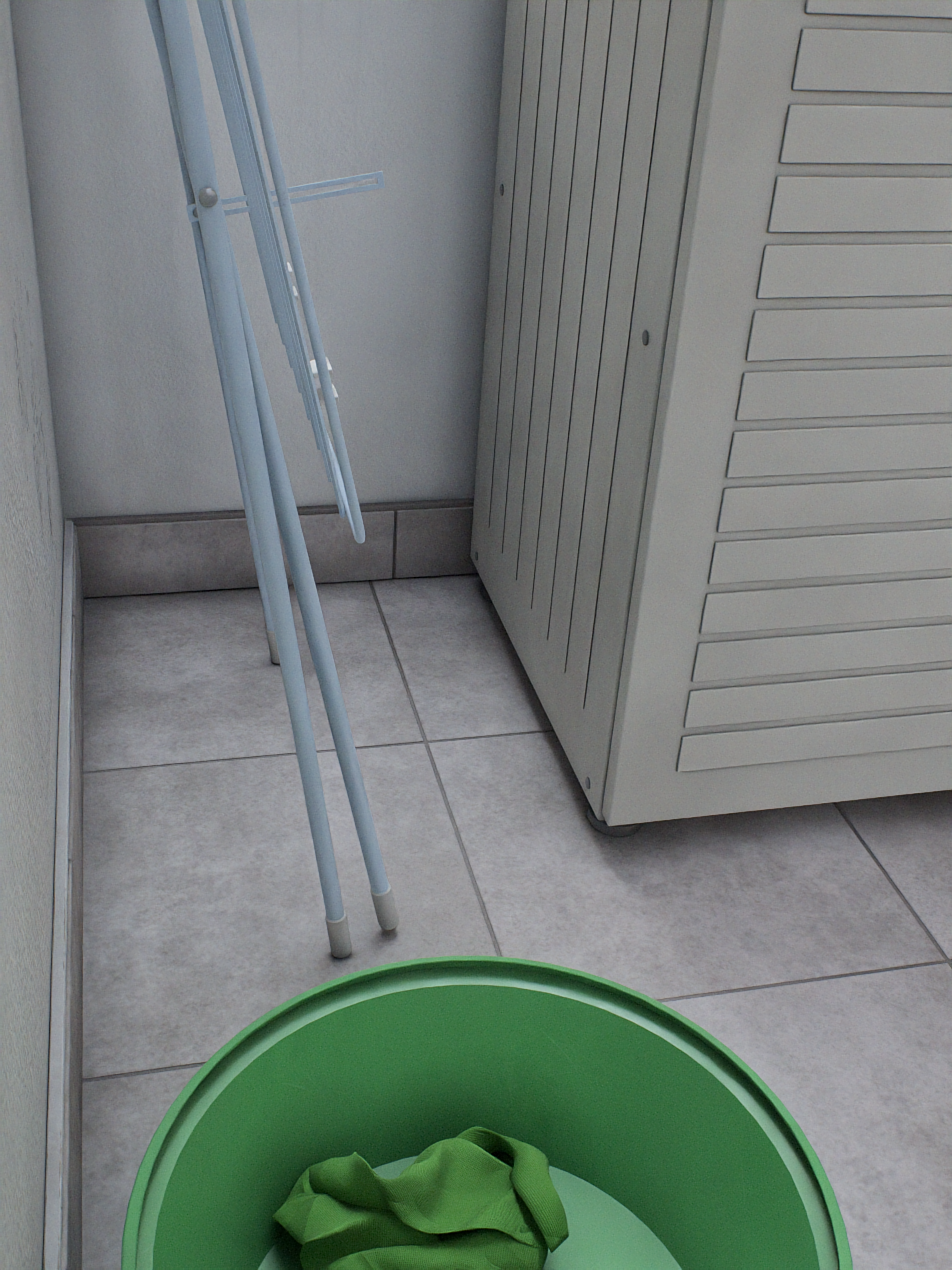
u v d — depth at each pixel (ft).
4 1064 1.988
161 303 4.261
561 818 3.834
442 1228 2.514
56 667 3.680
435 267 4.406
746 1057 3.141
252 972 3.273
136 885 3.504
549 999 2.756
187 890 3.499
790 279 2.902
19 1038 2.200
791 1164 2.436
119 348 4.302
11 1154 1.994
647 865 3.686
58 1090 2.592
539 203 3.790
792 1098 3.048
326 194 3.617
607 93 3.211
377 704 4.254
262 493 2.645
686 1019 2.662
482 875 3.614
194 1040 3.088
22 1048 2.232
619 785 3.538
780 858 3.744
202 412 4.473
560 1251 2.676
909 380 3.099
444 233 4.357
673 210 2.878
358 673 4.395
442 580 4.942
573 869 3.655
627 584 3.313
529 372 4.000
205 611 4.663
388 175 4.223
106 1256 2.629
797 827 3.863
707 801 3.639
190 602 4.708
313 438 4.607
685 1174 2.657
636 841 3.769
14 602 2.640
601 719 3.578
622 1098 2.740
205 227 2.368
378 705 4.250
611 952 3.401
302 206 4.210
